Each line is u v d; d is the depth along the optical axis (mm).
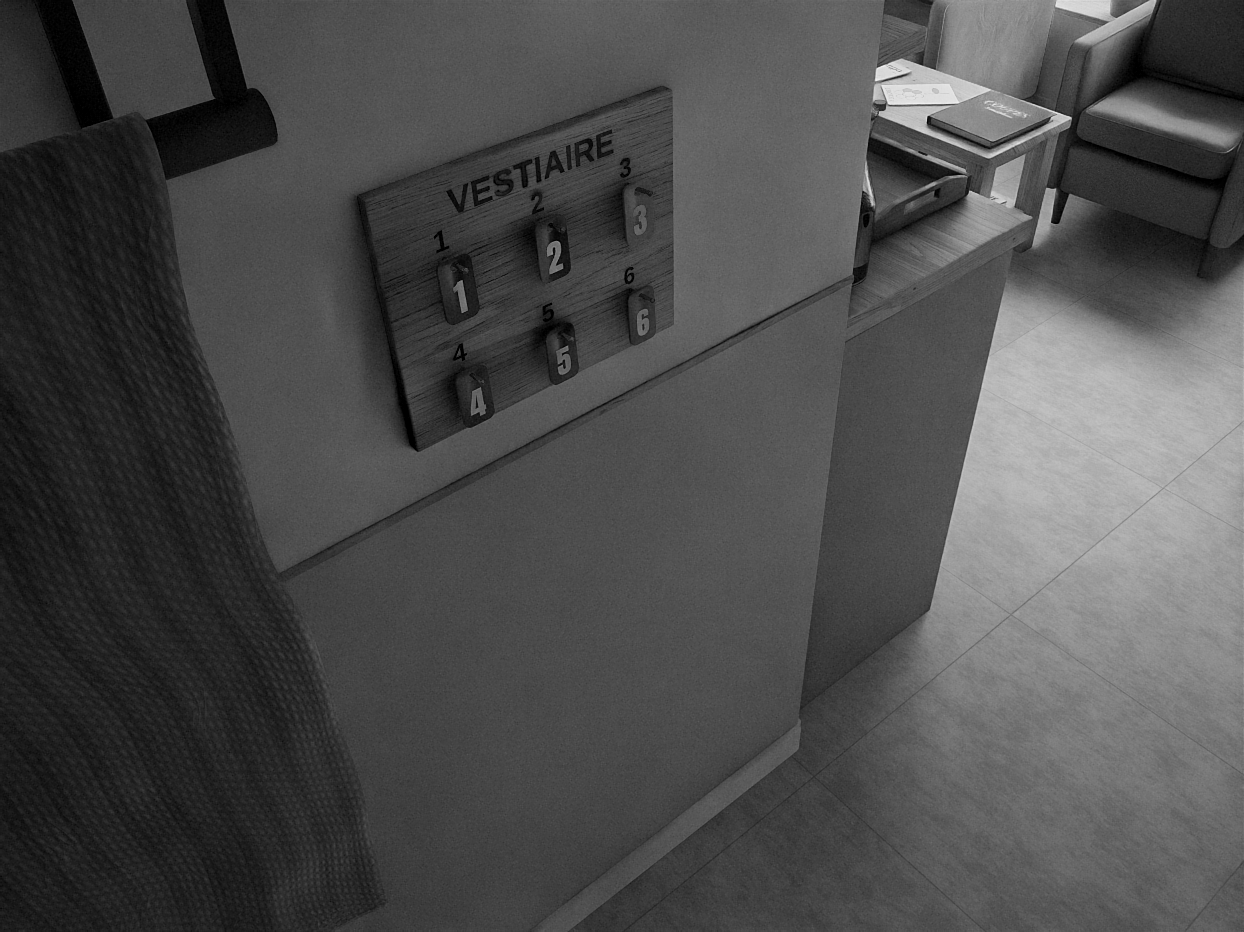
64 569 488
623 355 1143
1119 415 2728
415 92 828
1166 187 3101
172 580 536
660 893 1813
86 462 473
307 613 1035
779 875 1830
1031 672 2132
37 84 658
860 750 2012
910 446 1810
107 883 613
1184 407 2743
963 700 2088
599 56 924
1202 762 1962
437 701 1238
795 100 1113
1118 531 2418
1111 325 3031
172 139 433
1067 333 3008
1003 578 2324
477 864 1486
